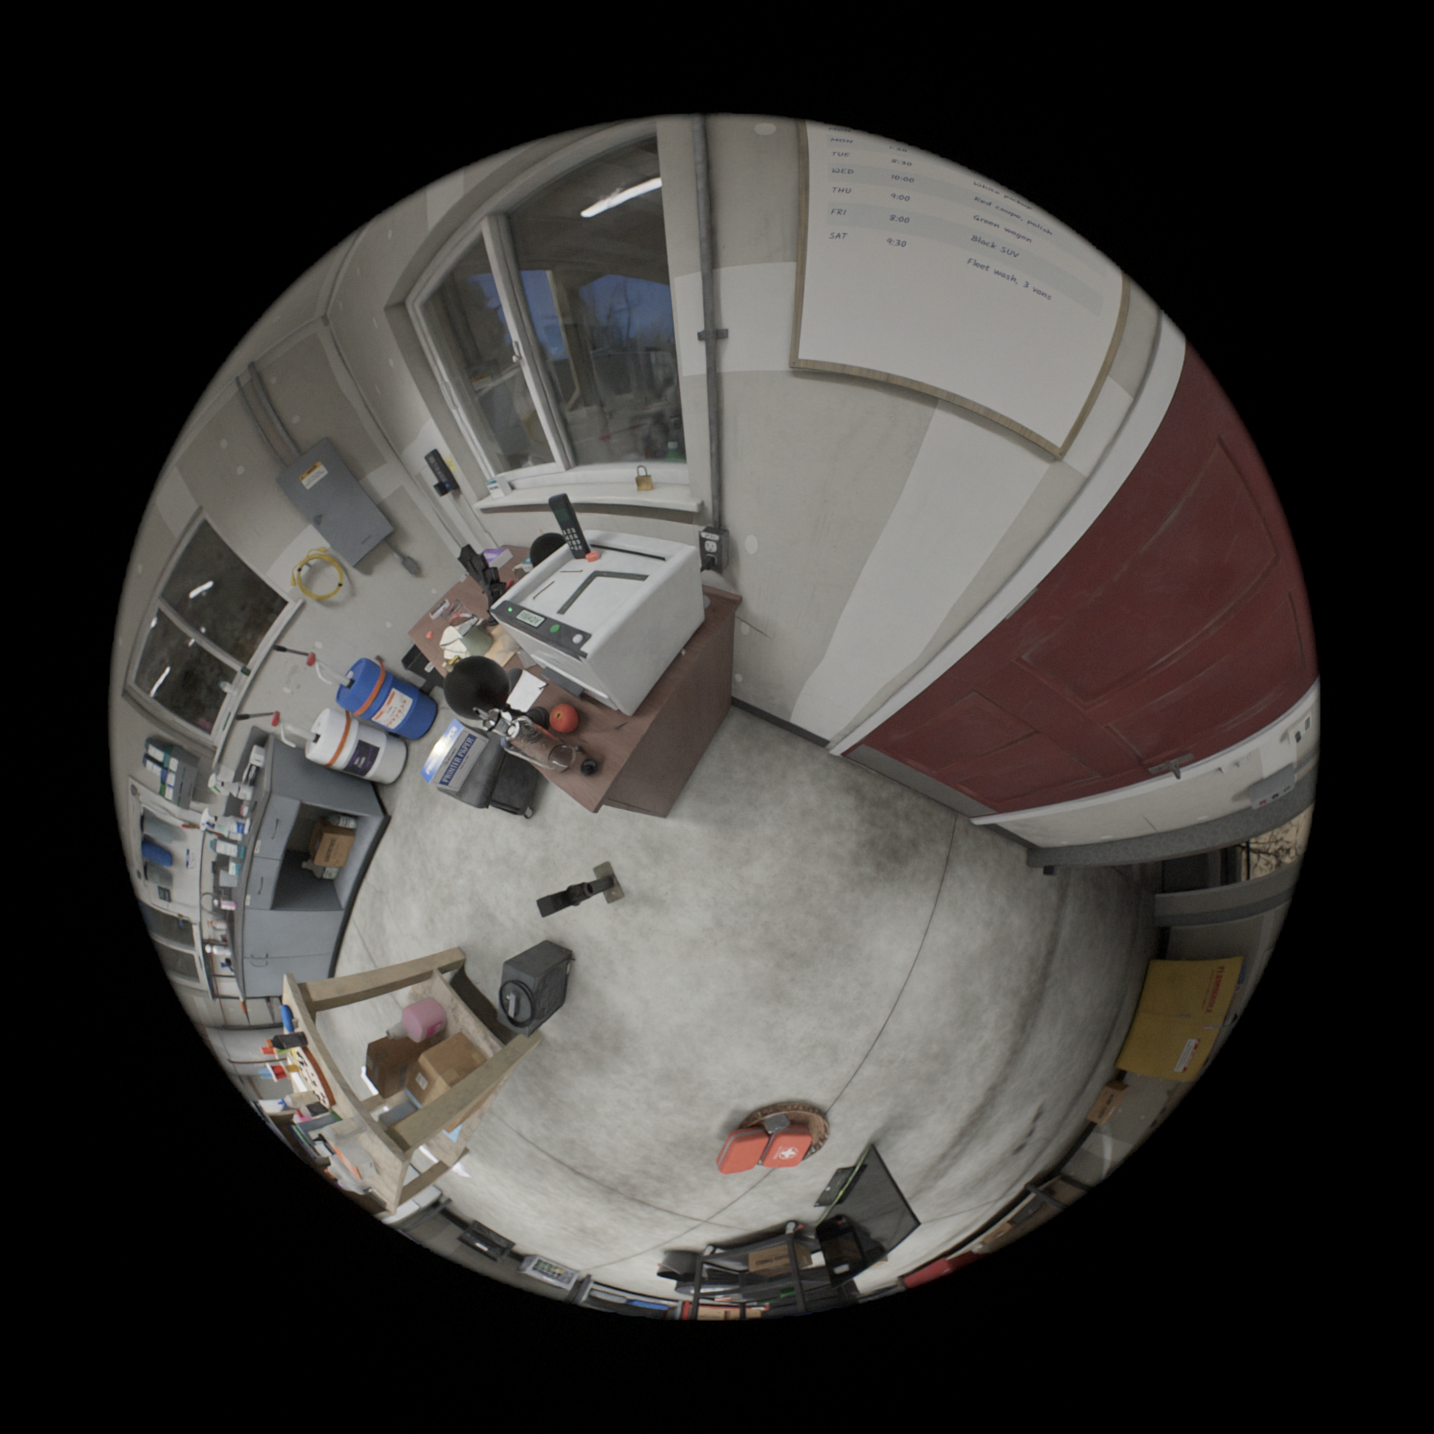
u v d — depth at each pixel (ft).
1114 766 1.114
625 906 3.278
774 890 3.337
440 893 3.145
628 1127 1.487
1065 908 2.342
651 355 8.733
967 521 0.956
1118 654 0.724
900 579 1.499
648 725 1.858
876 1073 1.813
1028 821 2.555
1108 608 0.649
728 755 4.269
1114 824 1.380
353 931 2.350
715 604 2.384
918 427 0.731
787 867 3.472
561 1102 1.612
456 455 2.000
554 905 2.011
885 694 2.506
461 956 2.628
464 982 2.460
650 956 2.952
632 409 10.344
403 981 1.504
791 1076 1.983
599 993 2.659
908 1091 1.502
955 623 1.486
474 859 3.489
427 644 2.509
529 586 1.617
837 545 1.558
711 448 1.286
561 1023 2.370
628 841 3.709
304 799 1.787
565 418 7.987
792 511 1.507
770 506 1.547
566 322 2.557
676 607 1.735
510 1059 1.545
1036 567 0.838
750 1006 2.584
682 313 0.590
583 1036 2.300
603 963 2.880
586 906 3.261
